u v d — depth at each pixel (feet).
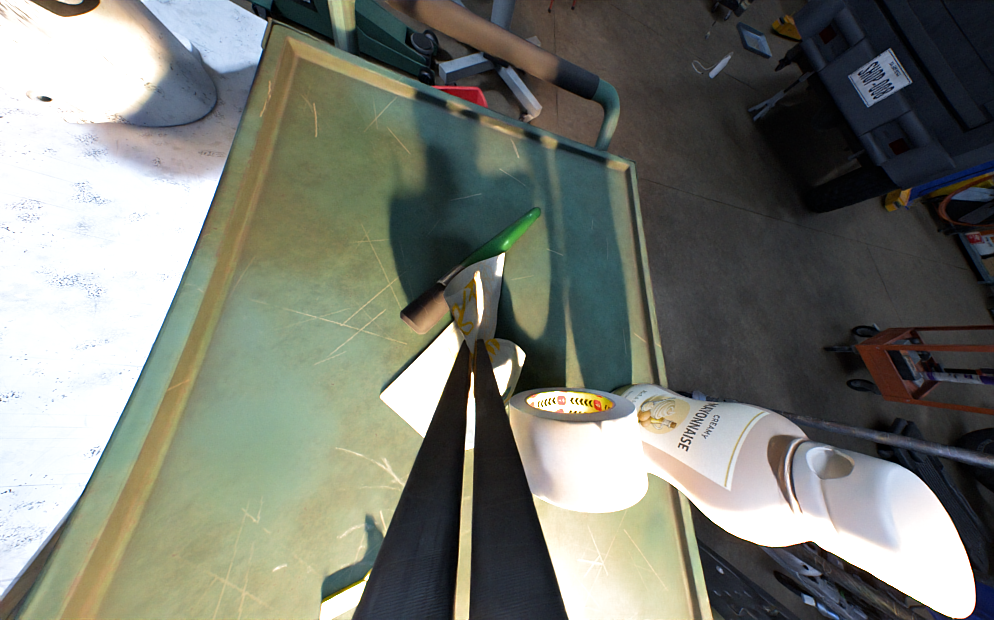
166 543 0.476
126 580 0.456
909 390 6.035
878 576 0.344
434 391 0.679
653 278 5.157
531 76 5.285
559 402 0.747
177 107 0.991
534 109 4.378
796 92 10.977
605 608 0.712
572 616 0.678
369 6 3.648
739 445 0.468
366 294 0.682
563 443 0.456
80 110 0.911
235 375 0.553
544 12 5.961
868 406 6.776
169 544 0.476
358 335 0.651
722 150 7.581
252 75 1.159
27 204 0.841
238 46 1.169
